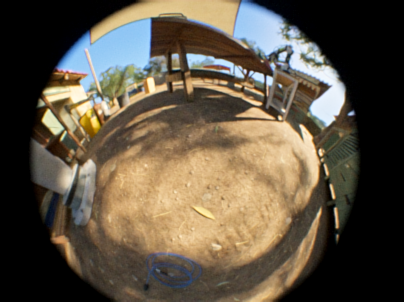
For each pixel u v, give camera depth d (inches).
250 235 4.70
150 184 8.97
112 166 10.24
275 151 11.33
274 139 13.40
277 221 4.45
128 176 9.44
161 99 29.50
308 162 8.14
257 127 15.53
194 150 11.62
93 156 12.62
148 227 5.87
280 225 3.80
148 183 9.03
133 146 12.77
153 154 11.50
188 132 13.84
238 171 9.62
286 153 10.95
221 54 16.38
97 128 26.66
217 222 6.49
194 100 24.28
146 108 24.50
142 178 9.38
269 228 4.35
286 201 5.63
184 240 5.34
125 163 10.71
